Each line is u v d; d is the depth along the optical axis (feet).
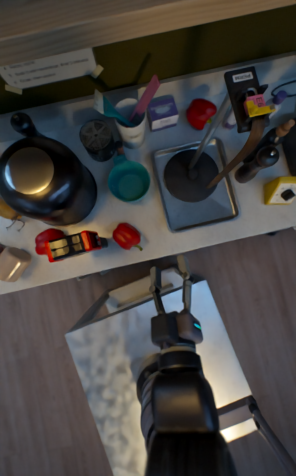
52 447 4.518
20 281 1.921
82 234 1.357
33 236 1.951
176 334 0.632
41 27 0.617
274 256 4.827
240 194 1.987
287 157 1.962
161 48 1.485
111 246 1.947
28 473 4.479
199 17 0.681
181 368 0.579
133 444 2.211
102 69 1.526
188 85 1.837
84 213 1.902
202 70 1.769
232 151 2.016
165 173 1.944
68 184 1.459
